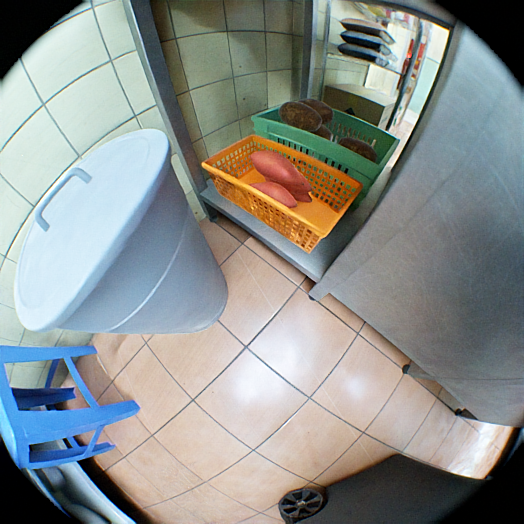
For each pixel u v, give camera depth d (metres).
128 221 0.109
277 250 0.433
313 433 0.363
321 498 0.195
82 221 0.116
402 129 1.128
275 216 0.379
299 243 0.404
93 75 0.107
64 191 0.154
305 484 0.271
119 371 0.448
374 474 0.217
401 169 0.109
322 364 0.453
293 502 0.208
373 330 0.480
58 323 0.083
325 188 0.472
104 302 0.124
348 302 0.363
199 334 0.507
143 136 0.171
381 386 0.401
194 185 0.486
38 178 0.147
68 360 0.310
